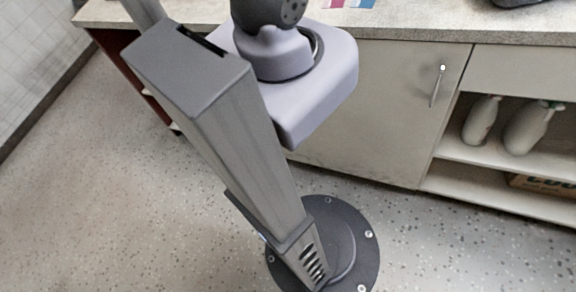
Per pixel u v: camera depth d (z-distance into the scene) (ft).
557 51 1.894
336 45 1.510
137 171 6.348
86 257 5.567
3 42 7.540
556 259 3.529
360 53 2.549
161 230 5.387
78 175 6.842
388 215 4.357
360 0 2.485
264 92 1.486
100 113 7.874
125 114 7.527
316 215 4.225
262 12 1.214
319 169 5.086
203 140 1.154
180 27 1.378
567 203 3.475
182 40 1.248
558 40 1.831
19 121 8.179
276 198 1.729
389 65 2.526
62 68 8.930
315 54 1.520
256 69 1.458
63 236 6.007
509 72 2.138
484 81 2.279
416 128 3.028
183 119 1.177
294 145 1.471
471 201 3.818
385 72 2.605
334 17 2.478
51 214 6.438
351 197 4.663
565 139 3.040
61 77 8.952
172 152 6.335
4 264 6.083
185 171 5.951
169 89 1.097
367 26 2.303
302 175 5.122
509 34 1.920
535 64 2.016
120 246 5.470
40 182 7.115
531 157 3.046
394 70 2.547
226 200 5.312
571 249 3.536
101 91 8.424
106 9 3.970
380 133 3.342
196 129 1.063
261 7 1.203
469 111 3.507
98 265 5.395
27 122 8.359
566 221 3.389
